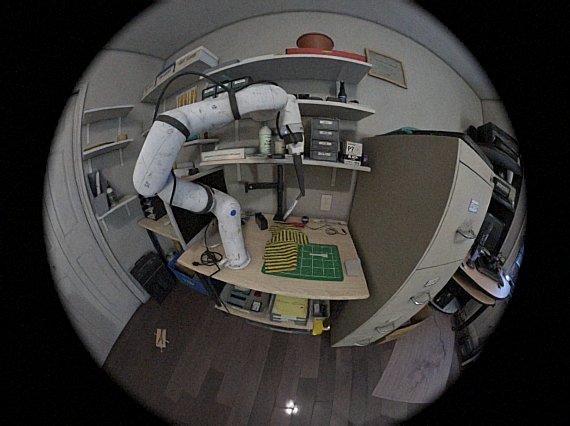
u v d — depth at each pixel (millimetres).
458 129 380
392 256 371
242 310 766
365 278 539
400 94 493
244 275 527
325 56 354
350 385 329
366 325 423
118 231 578
